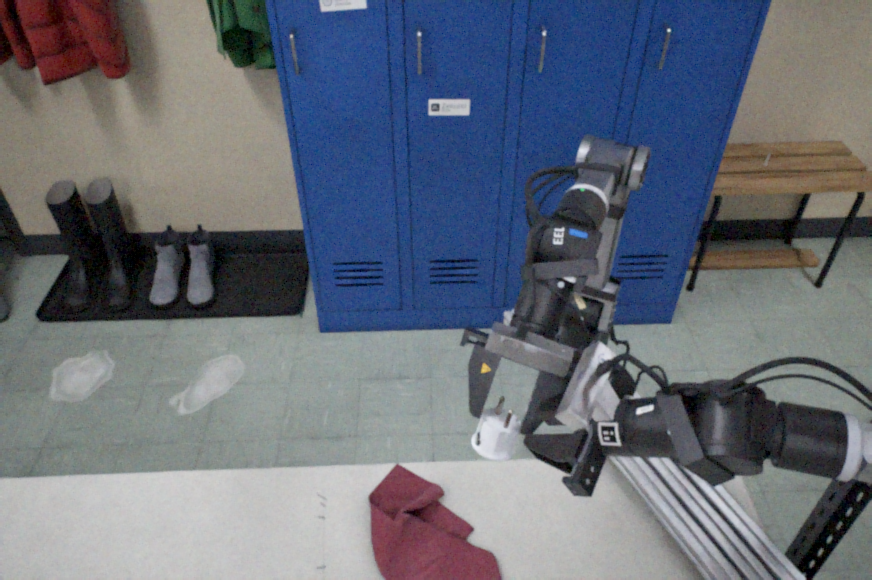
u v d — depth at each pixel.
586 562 0.995
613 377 0.754
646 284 2.313
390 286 2.273
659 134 1.943
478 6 1.691
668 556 1.003
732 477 0.619
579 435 0.698
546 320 0.769
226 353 2.327
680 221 2.146
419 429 2.089
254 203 2.609
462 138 1.925
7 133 2.386
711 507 1.030
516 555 1.002
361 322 2.375
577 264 0.751
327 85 1.808
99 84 2.283
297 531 1.030
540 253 0.767
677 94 1.866
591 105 1.876
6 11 1.982
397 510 1.055
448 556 0.988
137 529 1.033
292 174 2.533
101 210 2.383
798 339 2.387
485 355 0.792
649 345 2.362
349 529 1.032
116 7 2.127
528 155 1.969
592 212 0.798
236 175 2.527
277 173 2.528
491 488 1.086
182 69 2.260
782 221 2.761
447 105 1.857
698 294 2.563
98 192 2.461
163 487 1.087
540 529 1.033
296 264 2.681
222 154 2.468
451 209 2.081
